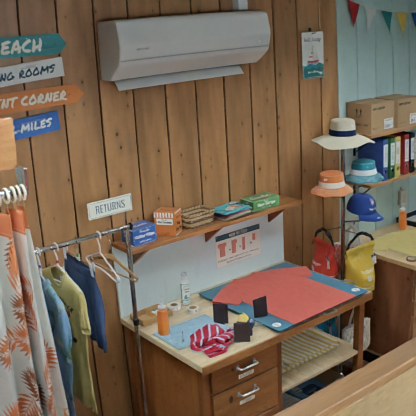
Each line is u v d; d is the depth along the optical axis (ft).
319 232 14.434
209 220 12.673
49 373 8.267
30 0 10.214
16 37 10.150
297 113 14.225
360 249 14.124
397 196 16.963
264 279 13.563
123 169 11.910
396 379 3.913
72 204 11.424
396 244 15.537
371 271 14.121
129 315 12.504
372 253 14.371
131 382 12.934
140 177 12.186
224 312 11.896
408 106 15.297
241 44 12.067
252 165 13.735
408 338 14.855
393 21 15.614
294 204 13.739
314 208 15.115
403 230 16.477
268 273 13.851
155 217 12.170
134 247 11.713
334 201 15.488
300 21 13.776
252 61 12.719
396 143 15.227
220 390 10.972
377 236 16.188
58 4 10.520
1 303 7.543
